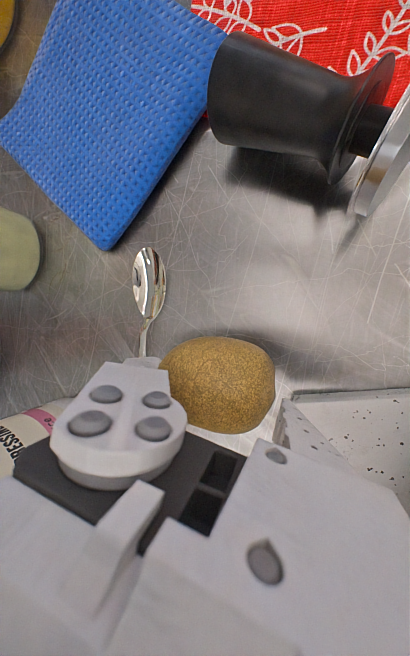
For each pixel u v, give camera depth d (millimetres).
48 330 212
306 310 143
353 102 86
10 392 233
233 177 153
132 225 179
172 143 152
